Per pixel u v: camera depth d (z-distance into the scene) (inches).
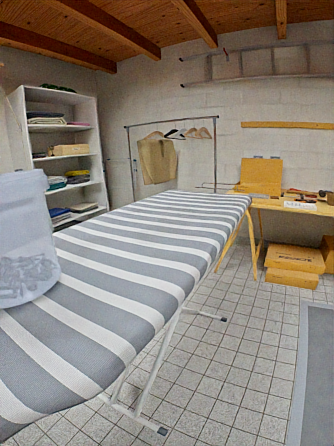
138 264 13.83
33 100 60.69
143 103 79.19
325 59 42.30
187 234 18.45
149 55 61.99
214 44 53.16
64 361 6.18
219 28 48.72
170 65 66.28
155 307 9.60
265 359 31.99
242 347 35.86
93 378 5.85
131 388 27.89
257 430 18.74
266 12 37.48
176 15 42.09
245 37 49.62
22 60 52.46
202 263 13.93
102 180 86.12
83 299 10.22
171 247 16.09
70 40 51.02
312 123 53.45
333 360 28.05
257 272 63.19
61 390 5.06
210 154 75.97
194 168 81.54
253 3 34.33
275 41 46.26
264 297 50.94
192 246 15.92
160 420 21.84
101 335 7.66
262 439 17.28
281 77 50.66
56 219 71.33
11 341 6.90
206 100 67.27
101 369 6.24
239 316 45.14
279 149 63.10
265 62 51.45
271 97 56.49
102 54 65.58
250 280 59.42
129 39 49.42
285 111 56.51
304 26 39.67
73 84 74.86
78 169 90.18
